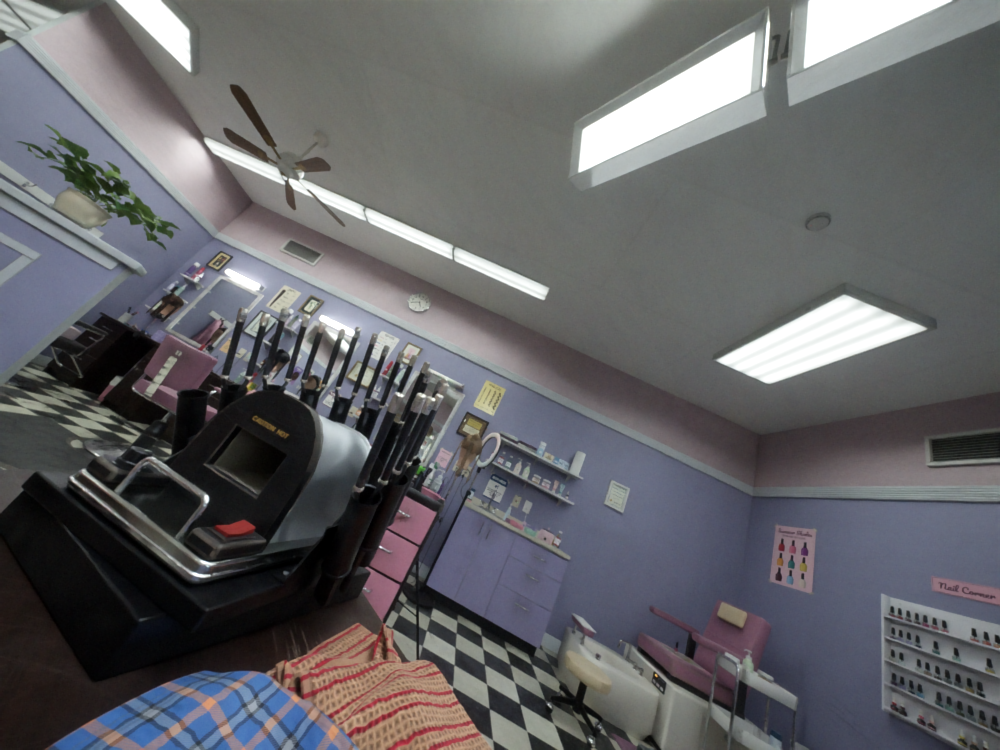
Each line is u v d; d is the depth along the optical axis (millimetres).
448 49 1995
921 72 1299
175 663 264
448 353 4220
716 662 2293
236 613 284
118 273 1147
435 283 4551
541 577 2898
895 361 2420
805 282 2225
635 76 1709
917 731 1928
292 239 4691
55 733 186
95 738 189
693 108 1445
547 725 1873
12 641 219
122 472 319
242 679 260
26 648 220
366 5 1990
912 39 1012
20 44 2604
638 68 1677
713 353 3232
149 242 3976
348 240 4622
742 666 2277
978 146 1391
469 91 2152
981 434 2240
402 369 4091
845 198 1745
